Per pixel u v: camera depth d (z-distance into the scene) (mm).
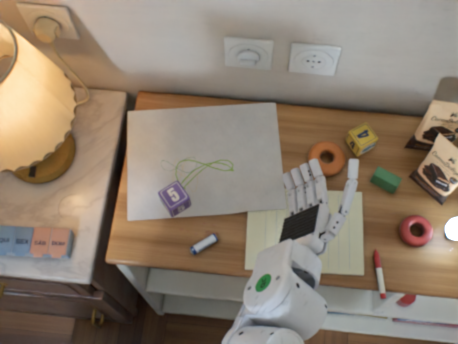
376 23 905
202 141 1099
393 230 1038
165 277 1283
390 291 1006
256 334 794
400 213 1050
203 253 1020
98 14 956
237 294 1270
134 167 1078
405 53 969
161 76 1115
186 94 1170
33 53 868
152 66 1086
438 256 1021
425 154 1093
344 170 1080
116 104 1150
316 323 826
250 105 1128
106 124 1133
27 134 878
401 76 1033
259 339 780
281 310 802
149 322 1582
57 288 1098
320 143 1077
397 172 1079
